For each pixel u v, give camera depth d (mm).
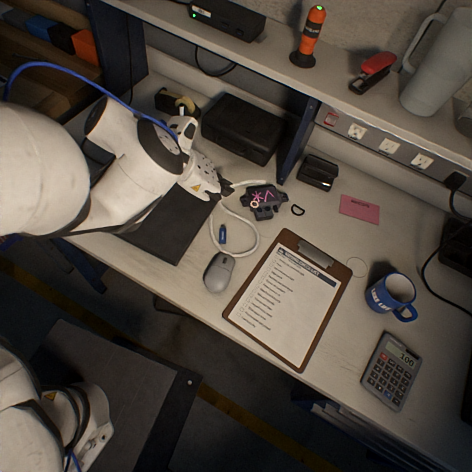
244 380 1480
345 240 882
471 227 926
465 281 867
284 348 703
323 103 674
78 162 271
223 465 1304
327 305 770
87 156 900
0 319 1470
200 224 814
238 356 1531
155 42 1092
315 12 609
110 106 459
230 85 1040
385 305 733
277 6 815
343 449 1392
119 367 742
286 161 864
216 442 1341
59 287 1582
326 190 957
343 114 671
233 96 1005
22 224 242
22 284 1565
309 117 724
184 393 1407
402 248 895
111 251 769
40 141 234
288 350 702
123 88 1046
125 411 699
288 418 1424
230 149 938
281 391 1478
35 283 1575
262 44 716
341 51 749
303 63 688
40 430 385
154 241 770
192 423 1364
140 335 1519
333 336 737
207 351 1523
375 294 749
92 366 735
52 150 243
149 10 723
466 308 824
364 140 693
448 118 669
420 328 777
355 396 676
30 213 238
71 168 261
